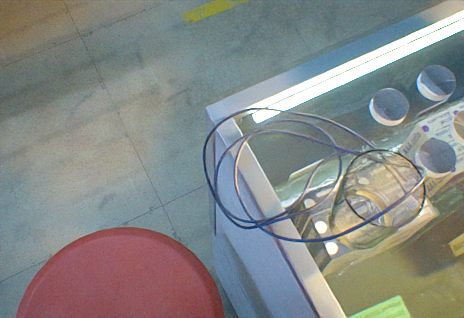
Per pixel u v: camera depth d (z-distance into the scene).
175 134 1.602
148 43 1.720
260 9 1.780
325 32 1.751
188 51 1.712
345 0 1.802
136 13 1.762
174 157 1.574
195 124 1.616
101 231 0.862
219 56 1.708
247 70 1.691
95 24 1.743
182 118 1.622
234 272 1.046
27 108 1.623
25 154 1.567
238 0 1.790
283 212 0.574
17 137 1.587
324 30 1.754
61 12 1.757
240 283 1.033
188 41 1.726
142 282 0.824
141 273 0.829
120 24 1.745
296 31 1.750
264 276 0.761
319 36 1.745
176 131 1.606
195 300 0.816
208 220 1.505
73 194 1.524
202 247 1.476
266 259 0.695
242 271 0.940
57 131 1.597
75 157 1.567
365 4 1.797
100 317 0.803
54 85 1.655
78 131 1.598
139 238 0.850
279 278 0.670
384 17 1.779
